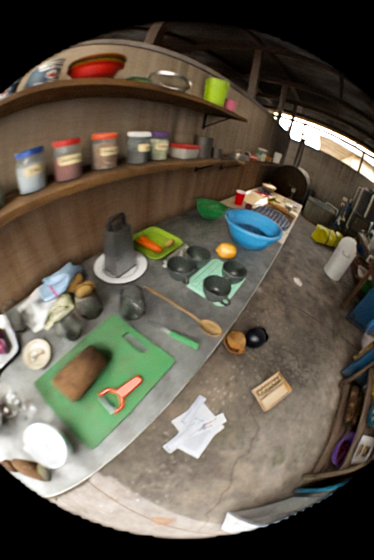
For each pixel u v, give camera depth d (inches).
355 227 151.44
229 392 48.23
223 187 59.73
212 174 49.78
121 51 10.00
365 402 28.21
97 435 12.87
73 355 18.52
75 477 8.53
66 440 10.47
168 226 41.81
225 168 53.57
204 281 27.56
